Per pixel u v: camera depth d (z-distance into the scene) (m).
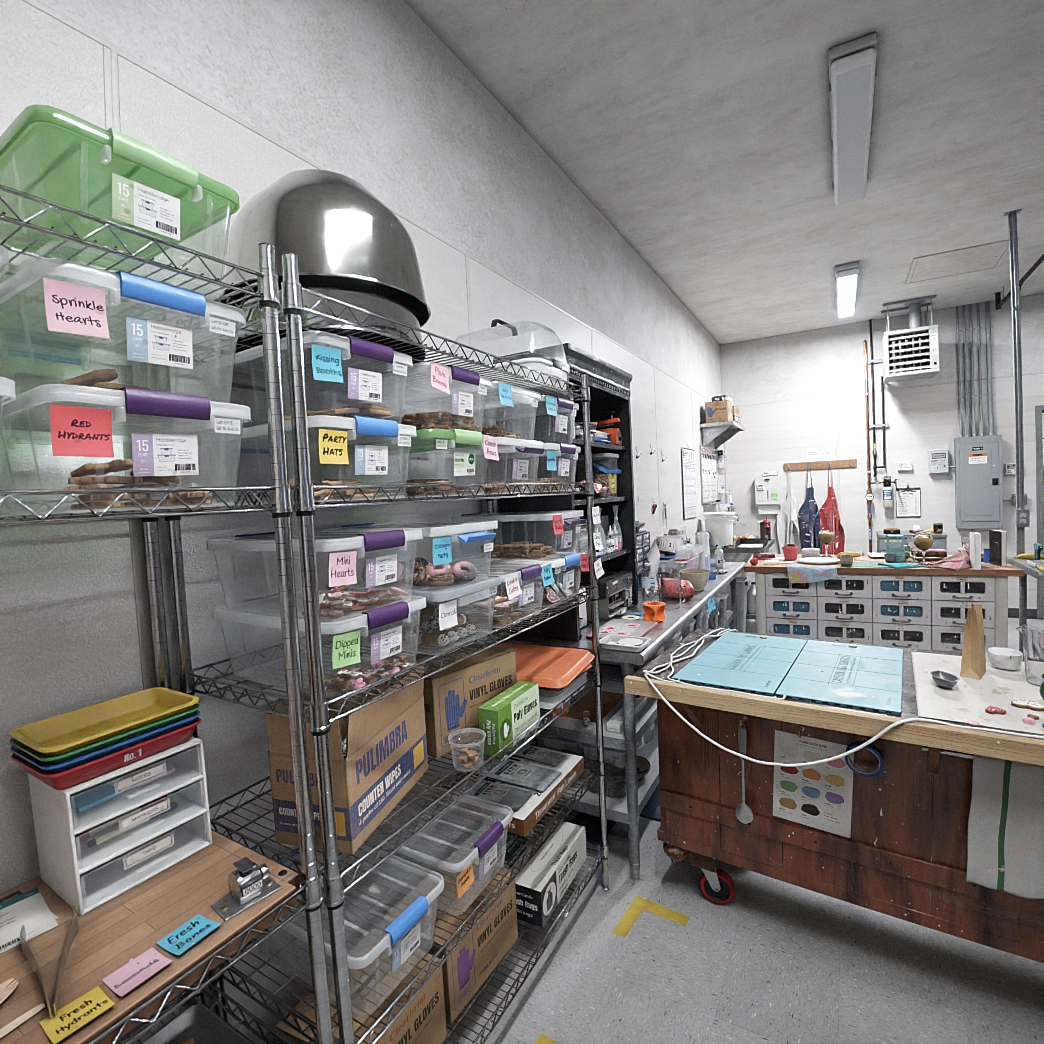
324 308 1.027
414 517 1.816
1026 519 3.495
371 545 1.033
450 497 1.245
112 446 0.676
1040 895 1.245
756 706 1.513
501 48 2.034
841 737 1.557
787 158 2.821
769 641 2.055
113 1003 0.648
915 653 1.840
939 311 5.508
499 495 1.408
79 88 1.004
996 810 1.284
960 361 5.448
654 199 3.191
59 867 0.840
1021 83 2.281
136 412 0.688
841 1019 1.432
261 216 1.021
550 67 2.141
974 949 1.616
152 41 1.117
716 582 3.227
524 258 2.492
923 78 2.252
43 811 0.859
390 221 1.114
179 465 0.753
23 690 0.925
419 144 1.869
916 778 1.453
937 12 1.914
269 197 1.029
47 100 0.960
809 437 6.196
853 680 1.605
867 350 5.854
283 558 0.857
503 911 1.538
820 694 1.515
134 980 0.687
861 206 3.349
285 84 1.404
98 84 1.032
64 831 0.814
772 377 6.351
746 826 1.720
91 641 1.017
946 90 2.326
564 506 2.088
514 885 1.589
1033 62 2.157
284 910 0.846
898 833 1.485
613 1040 1.419
